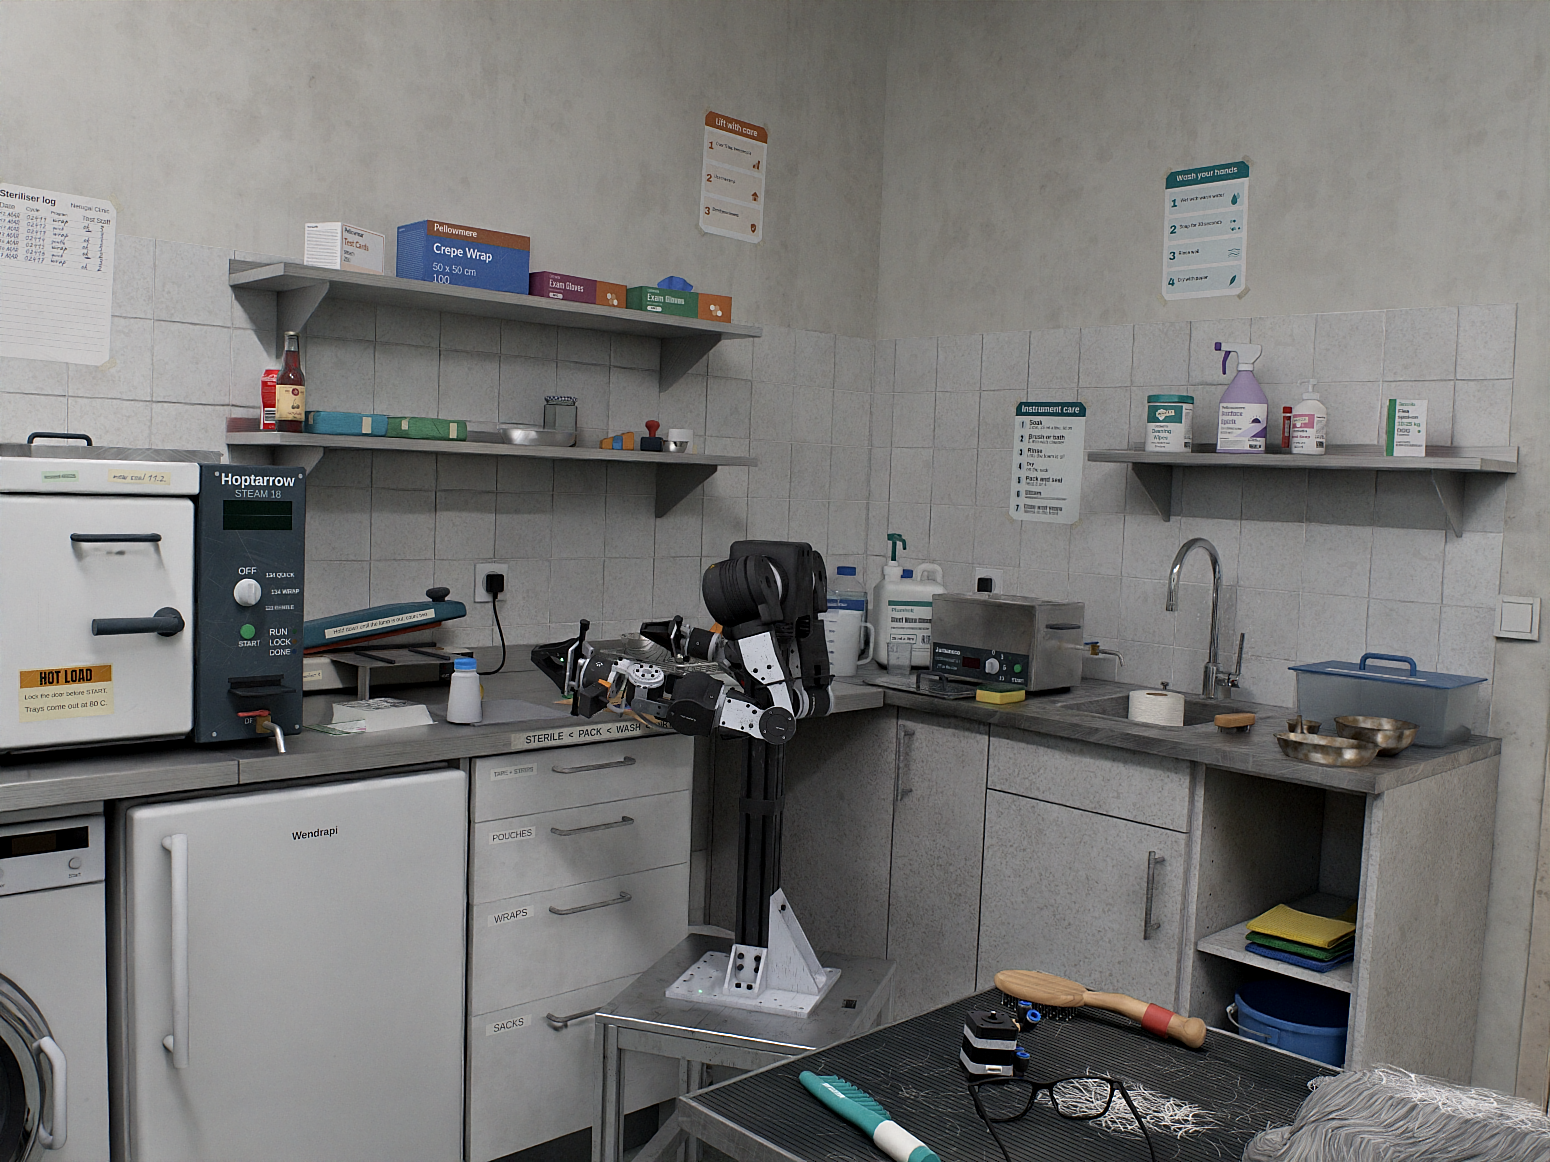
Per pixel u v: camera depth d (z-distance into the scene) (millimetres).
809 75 3612
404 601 2912
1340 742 2406
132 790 1945
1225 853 2618
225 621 2082
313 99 2699
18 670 1883
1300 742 2355
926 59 3707
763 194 3530
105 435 2472
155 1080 1987
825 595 2496
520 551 3102
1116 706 3057
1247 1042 1420
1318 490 2929
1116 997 1440
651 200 3289
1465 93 2691
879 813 3106
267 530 2117
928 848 3003
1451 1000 2581
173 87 2512
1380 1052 2358
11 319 2346
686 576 3439
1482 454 2673
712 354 3444
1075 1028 1449
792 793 3310
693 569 3453
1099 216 3323
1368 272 2846
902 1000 3064
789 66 3561
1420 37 2752
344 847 2173
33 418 2385
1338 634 2901
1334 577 2906
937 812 2983
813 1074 1275
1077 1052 1384
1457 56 2700
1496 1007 2676
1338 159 2887
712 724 2152
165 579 2015
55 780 1871
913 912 3037
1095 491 3337
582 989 2551
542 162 3074
